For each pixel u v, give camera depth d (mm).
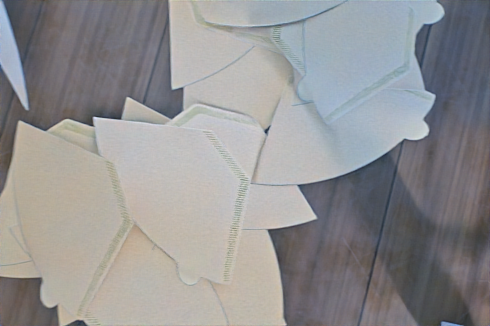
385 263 537
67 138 550
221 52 559
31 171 541
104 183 520
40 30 566
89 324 511
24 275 539
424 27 562
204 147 537
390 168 547
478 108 552
